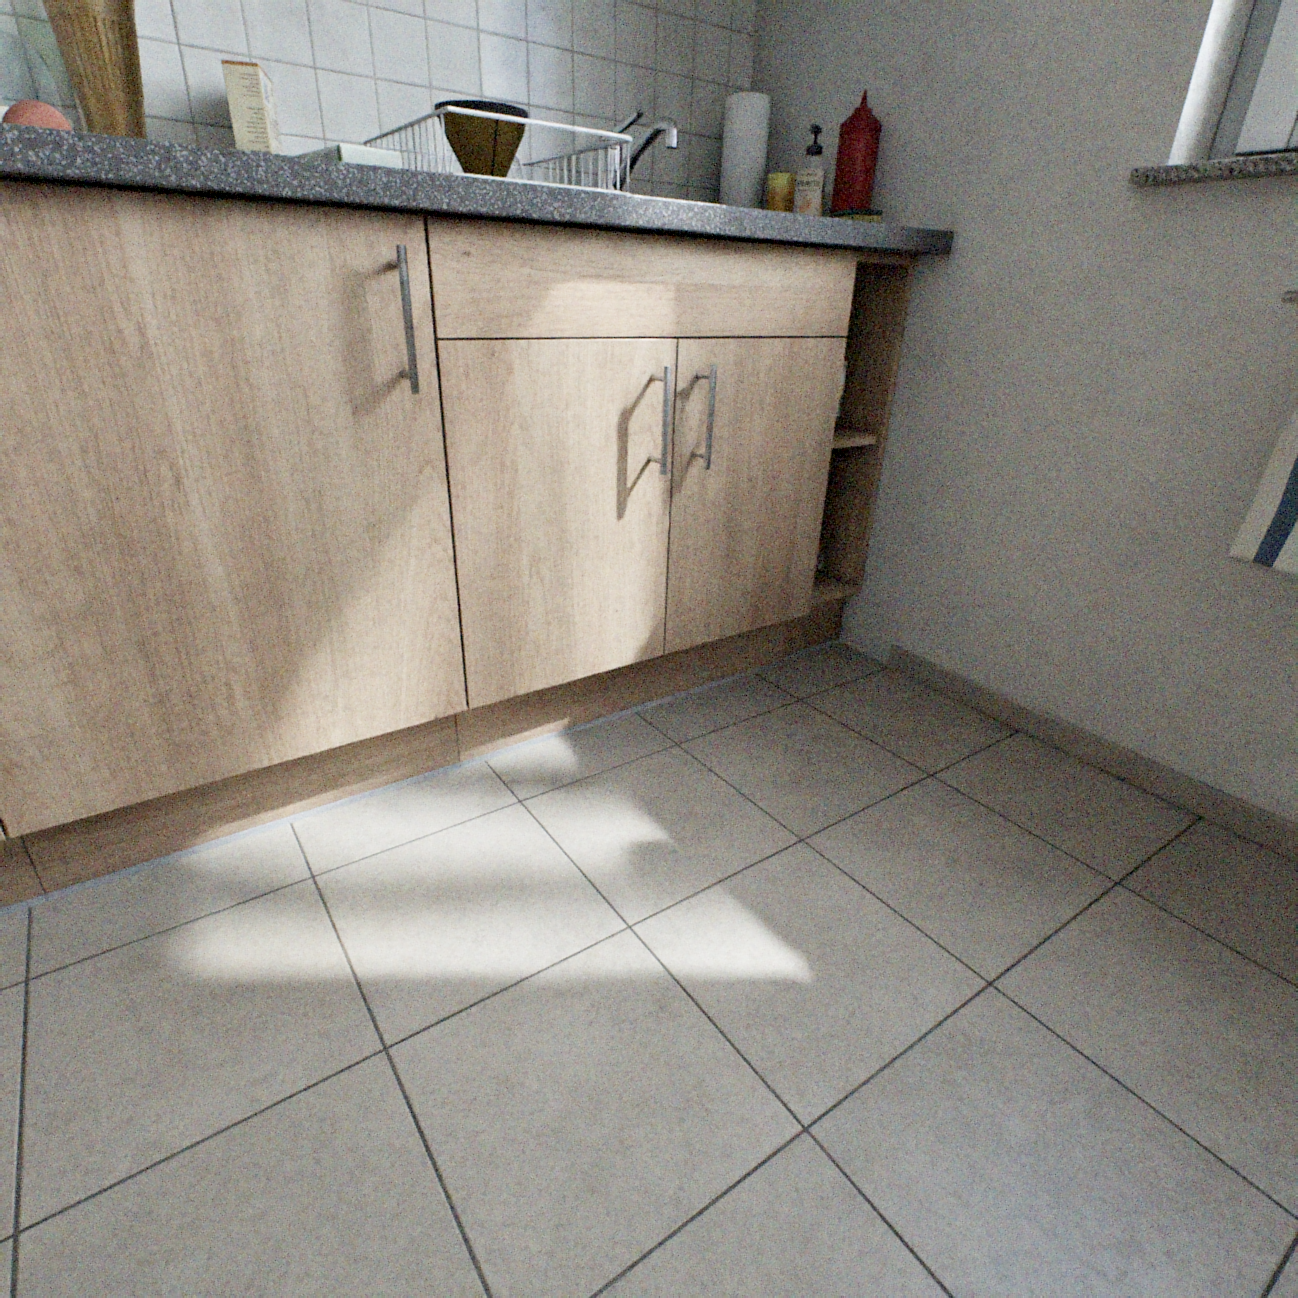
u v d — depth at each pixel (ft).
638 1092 2.672
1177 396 3.883
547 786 4.297
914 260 4.862
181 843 3.655
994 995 3.093
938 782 4.449
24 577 2.740
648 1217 2.313
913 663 5.596
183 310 2.711
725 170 5.381
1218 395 3.740
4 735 2.888
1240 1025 2.998
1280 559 3.429
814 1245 2.258
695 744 4.744
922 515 5.292
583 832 3.943
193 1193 2.335
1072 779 4.519
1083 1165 2.491
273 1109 2.578
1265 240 3.462
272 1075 2.688
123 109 2.546
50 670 2.894
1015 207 4.316
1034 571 4.721
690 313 3.923
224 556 3.092
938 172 4.636
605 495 4.047
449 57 4.483
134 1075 2.673
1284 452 3.360
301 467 3.132
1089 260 4.070
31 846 3.281
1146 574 4.197
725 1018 2.956
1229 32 3.574
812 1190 2.397
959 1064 2.808
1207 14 3.446
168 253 2.628
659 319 3.832
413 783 4.283
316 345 2.995
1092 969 3.229
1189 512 3.958
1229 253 3.578
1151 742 4.382
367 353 3.112
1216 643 3.996
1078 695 4.673
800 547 5.107
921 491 5.254
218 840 3.750
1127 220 3.885
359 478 3.282
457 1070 2.727
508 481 3.692
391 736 4.095
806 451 4.794
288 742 3.551
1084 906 3.566
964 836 4.007
